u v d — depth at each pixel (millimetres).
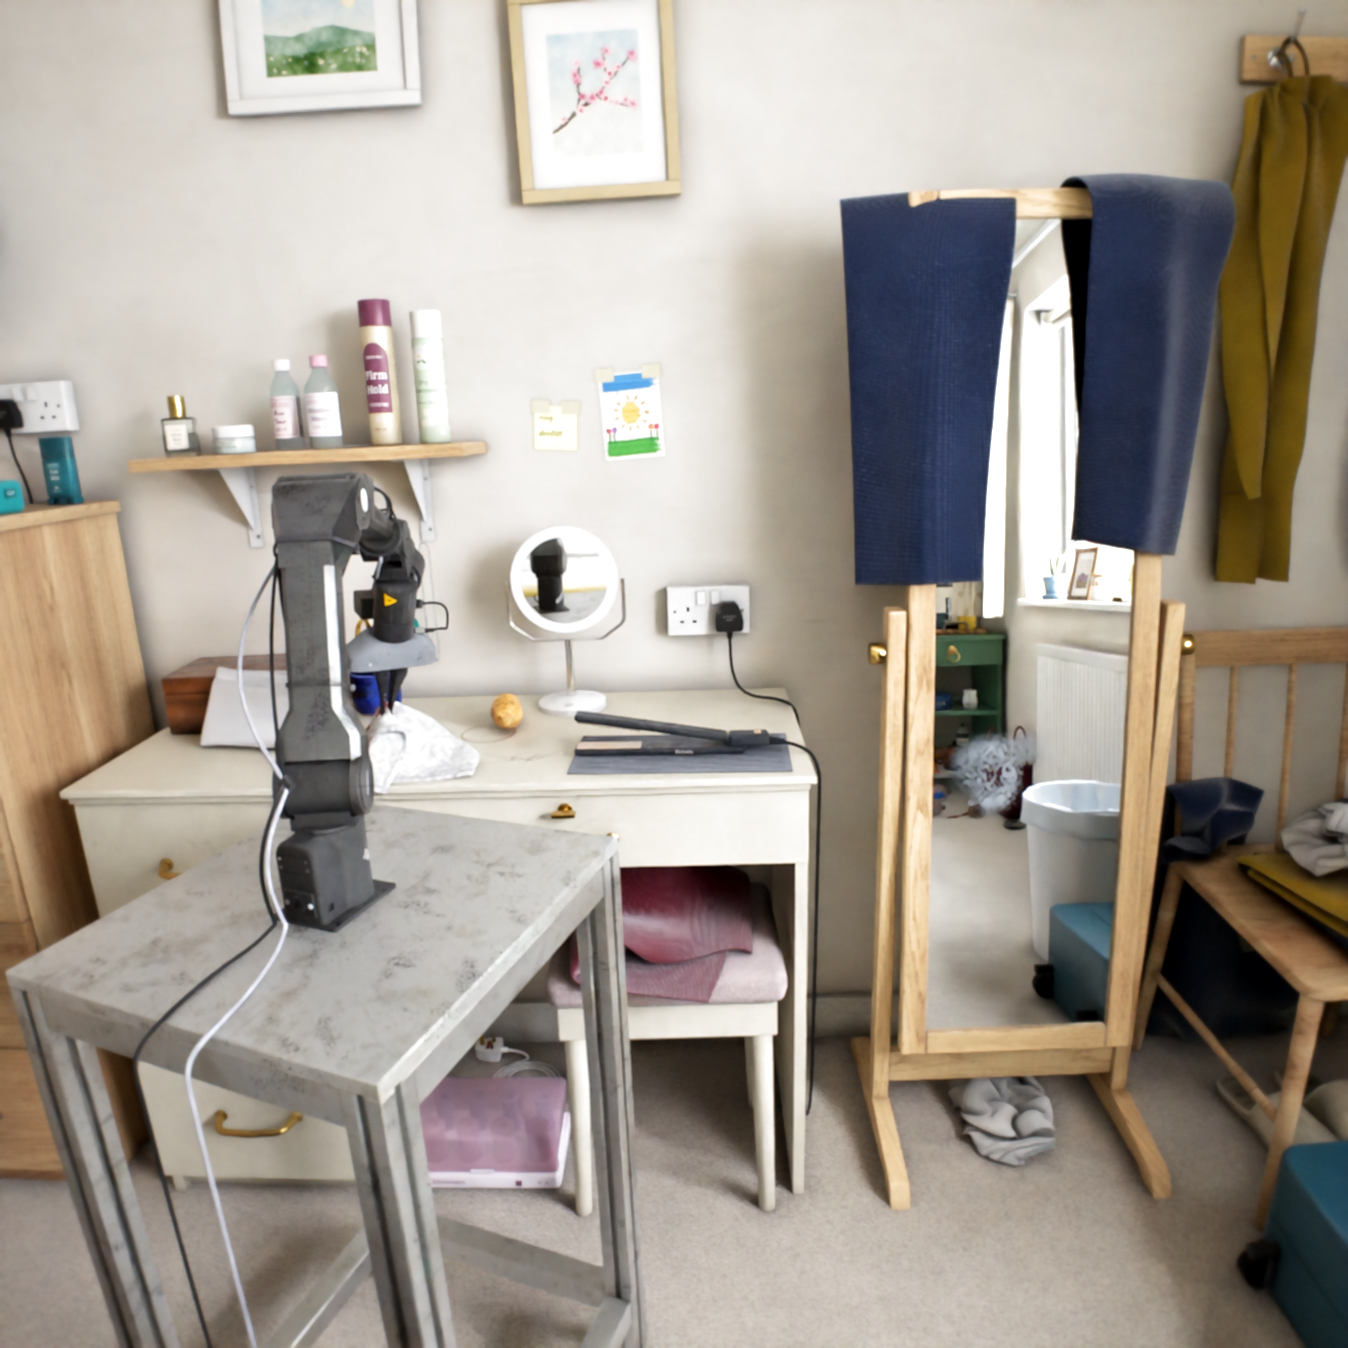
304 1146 1465
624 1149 1102
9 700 1349
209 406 1595
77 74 1456
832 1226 1425
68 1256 1387
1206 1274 1296
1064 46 1419
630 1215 1135
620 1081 1078
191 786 1305
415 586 1229
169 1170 1487
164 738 1522
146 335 1565
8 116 1474
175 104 1467
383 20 1411
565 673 1708
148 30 1438
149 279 1541
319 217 1511
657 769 1304
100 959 808
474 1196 1508
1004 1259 1348
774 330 1544
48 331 1566
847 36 1424
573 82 1431
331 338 1562
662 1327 1267
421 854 1002
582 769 1312
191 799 1302
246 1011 731
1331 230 1478
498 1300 1316
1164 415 1295
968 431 1352
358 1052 679
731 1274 1348
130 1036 746
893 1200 1455
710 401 1577
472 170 1488
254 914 883
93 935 849
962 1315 1262
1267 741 1713
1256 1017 1768
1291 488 1523
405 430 1600
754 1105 1415
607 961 1029
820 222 1498
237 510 1642
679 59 1439
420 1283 704
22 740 1374
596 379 1569
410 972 781
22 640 1381
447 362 1569
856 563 1425
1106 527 1339
